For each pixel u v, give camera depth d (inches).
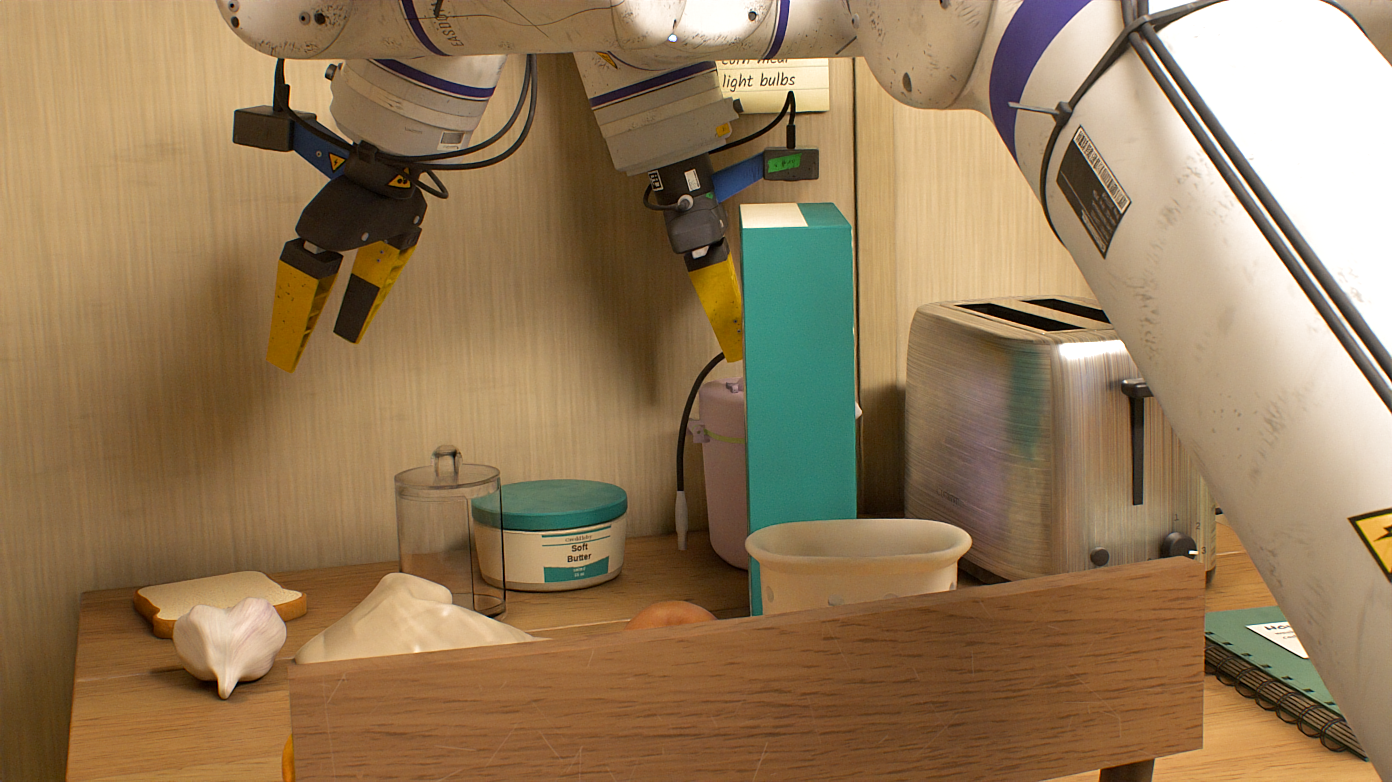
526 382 61.79
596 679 31.66
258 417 59.61
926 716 33.65
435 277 60.45
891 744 33.50
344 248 49.45
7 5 55.79
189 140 57.77
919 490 59.68
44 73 56.35
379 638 48.76
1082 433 52.60
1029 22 28.37
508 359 61.51
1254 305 23.75
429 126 49.19
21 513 58.09
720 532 58.82
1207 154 24.05
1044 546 53.16
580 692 31.61
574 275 61.68
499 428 61.77
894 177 64.18
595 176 61.37
